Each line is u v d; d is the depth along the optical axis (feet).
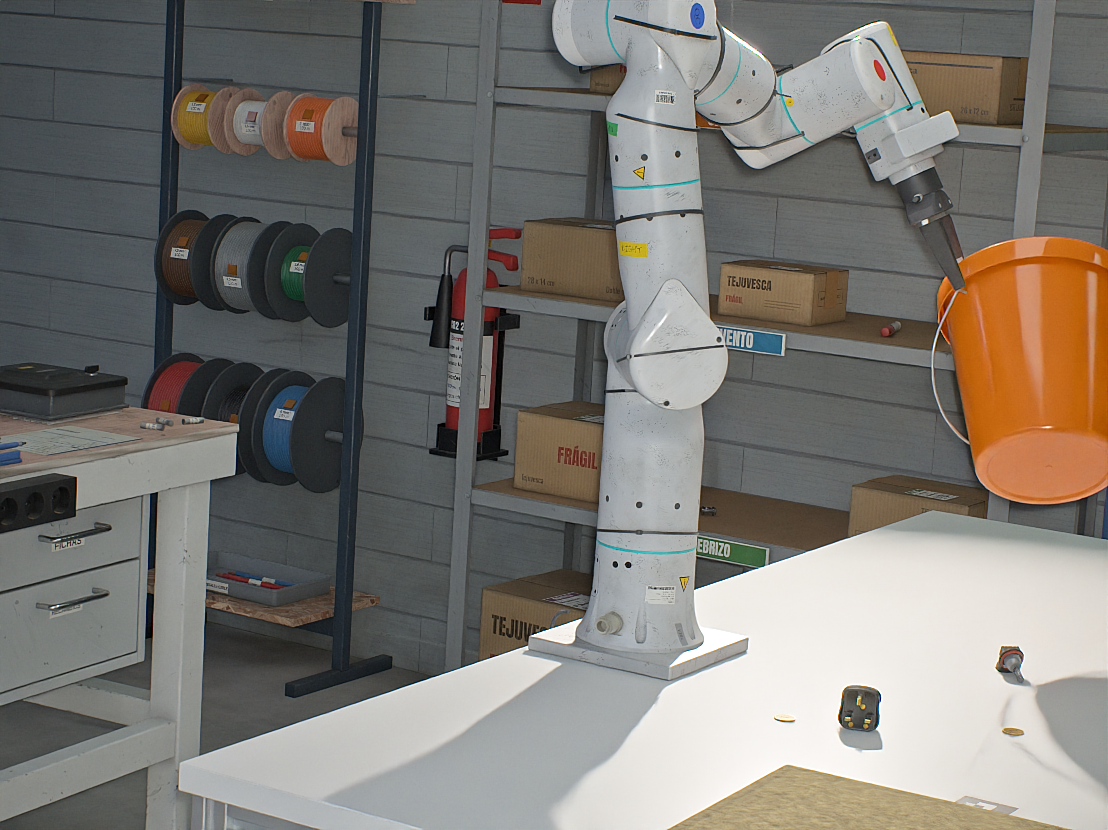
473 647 17.909
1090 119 14.918
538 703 9.101
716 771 8.400
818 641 10.298
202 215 18.321
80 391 12.492
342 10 17.997
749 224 16.293
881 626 10.631
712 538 15.010
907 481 15.059
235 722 16.689
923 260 15.623
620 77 15.491
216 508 19.161
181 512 12.500
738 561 14.922
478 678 9.394
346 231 17.528
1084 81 14.918
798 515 15.793
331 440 17.643
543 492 15.986
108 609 12.338
